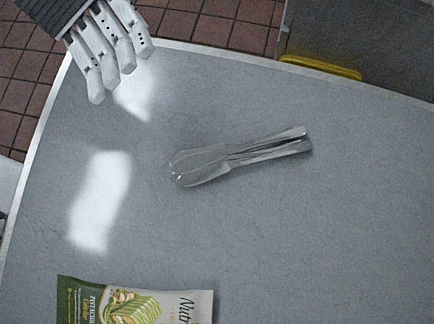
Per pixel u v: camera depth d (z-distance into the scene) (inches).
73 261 17.27
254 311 16.63
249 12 61.53
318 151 18.63
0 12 63.44
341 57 31.28
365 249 17.30
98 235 17.61
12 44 61.02
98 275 17.10
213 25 60.82
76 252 17.39
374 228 17.56
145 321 15.60
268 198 18.03
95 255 17.35
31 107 57.37
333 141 18.76
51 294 16.81
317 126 18.98
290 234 17.57
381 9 23.92
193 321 15.76
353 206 17.87
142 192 18.16
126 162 18.57
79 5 11.82
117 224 17.76
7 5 63.86
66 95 19.61
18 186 18.31
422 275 16.85
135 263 17.26
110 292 15.98
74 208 17.97
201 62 20.00
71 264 17.23
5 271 17.06
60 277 16.47
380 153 18.57
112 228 17.70
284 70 19.87
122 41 12.27
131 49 12.11
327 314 16.52
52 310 16.59
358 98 19.39
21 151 55.47
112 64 12.22
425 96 32.75
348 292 16.77
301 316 16.52
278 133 17.98
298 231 17.60
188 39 60.12
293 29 29.40
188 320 15.67
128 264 17.25
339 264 17.14
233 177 18.32
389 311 16.43
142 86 19.66
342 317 16.45
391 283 16.81
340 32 28.02
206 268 17.19
